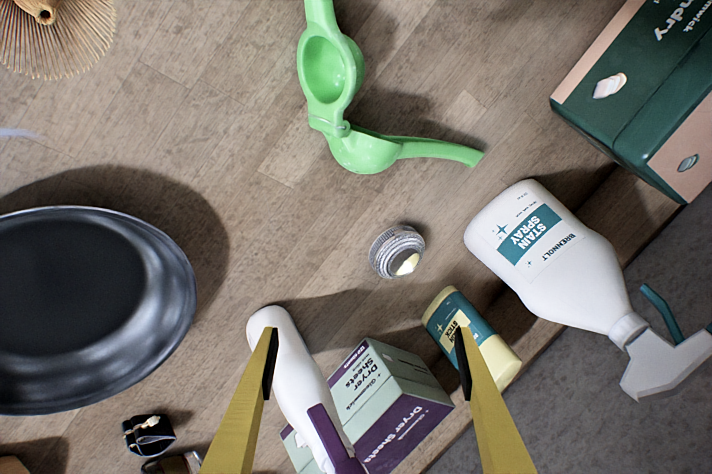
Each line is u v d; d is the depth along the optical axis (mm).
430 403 702
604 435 674
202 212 512
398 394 662
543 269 601
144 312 536
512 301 776
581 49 595
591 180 733
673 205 682
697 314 649
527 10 538
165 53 420
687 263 670
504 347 660
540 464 709
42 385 519
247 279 580
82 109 418
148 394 613
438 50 521
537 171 677
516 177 667
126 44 406
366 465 723
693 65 521
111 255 491
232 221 531
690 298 658
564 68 601
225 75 449
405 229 622
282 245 574
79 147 433
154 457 676
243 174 507
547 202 641
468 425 771
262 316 598
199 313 578
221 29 428
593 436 681
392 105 534
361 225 605
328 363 716
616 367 686
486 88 571
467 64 544
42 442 587
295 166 526
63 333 516
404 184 597
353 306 674
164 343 534
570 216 626
